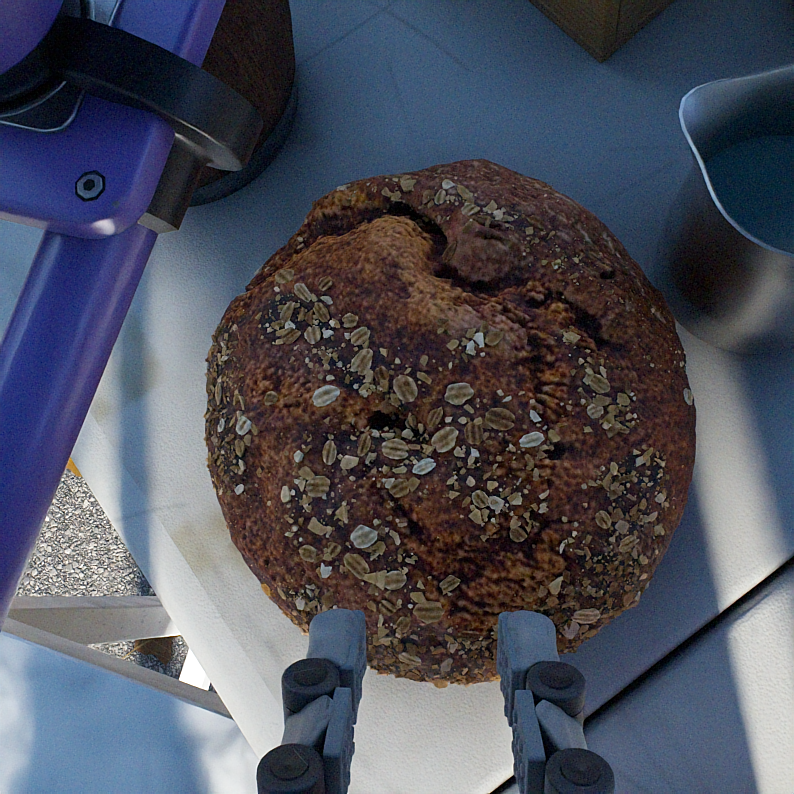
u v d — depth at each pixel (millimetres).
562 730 171
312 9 416
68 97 137
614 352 293
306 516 292
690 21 380
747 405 338
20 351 142
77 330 143
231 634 353
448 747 329
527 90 386
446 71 396
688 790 311
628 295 297
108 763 437
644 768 315
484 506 279
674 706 318
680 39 379
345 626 200
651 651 324
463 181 321
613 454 283
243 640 352
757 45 372
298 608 303
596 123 377
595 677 325
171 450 376
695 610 324
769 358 341
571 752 163
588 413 281
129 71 131
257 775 159
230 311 332
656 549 291
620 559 281
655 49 380
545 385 288
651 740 317
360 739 335
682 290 321
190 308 391
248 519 310
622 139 373
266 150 384
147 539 369
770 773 308
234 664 350
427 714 333
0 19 121
